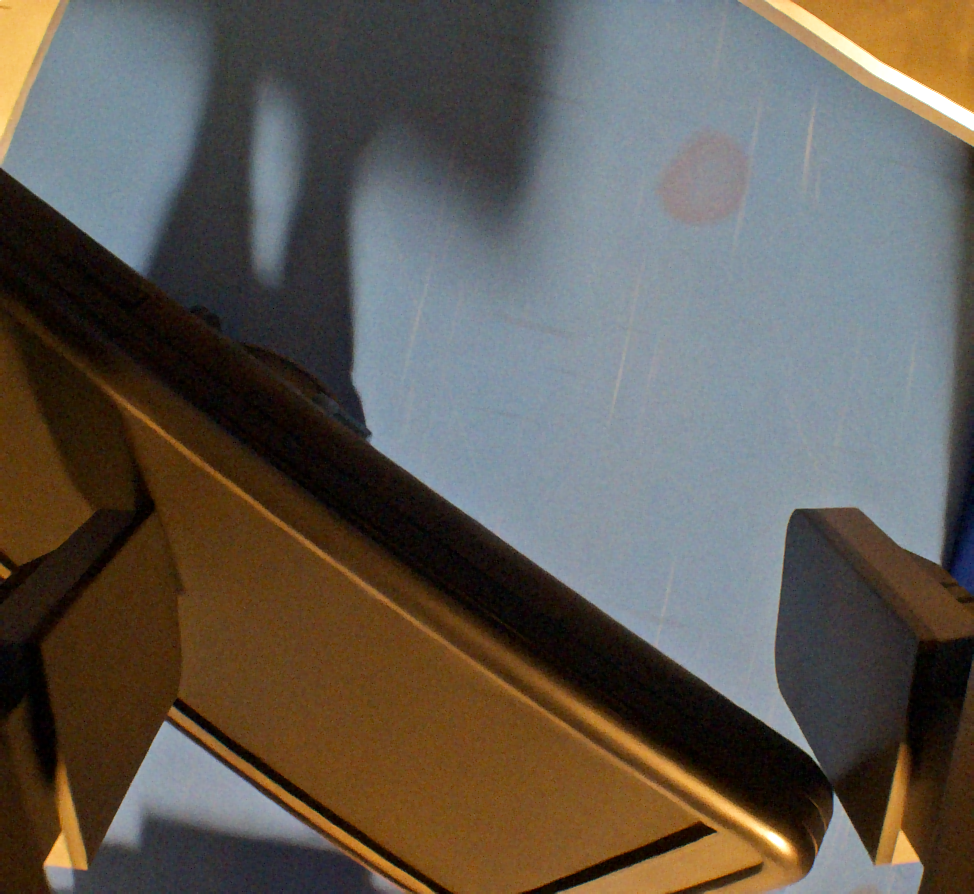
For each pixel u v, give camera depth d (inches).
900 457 8.12
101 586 3.51
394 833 5.41
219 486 3.79
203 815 8.00
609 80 8.34
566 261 8.25
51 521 4.98
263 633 4.47
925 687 3.02
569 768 3.89
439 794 4.71
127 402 3.57
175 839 7.98
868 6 7.08
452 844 5.09
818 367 8.17
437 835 5.10
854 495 8.10
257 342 8.24
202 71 8.39
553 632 3.50
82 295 3.55
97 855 7.98
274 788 5.75
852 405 8.15
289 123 8.35
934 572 3.93
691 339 8.20
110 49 8.42
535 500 8.13
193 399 3.50
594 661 3.49
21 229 3.61
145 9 8.44
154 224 8.31
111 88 8.40
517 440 8.16
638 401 8.17
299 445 3.55
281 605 4.18
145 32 8.43
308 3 8.42
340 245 8.28
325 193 8.31
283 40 8.40
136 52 8.42
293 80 8.38
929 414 8.14
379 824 5.42
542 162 8.30
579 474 8.14
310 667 4.46
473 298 8.24
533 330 8.22
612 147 8.31
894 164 8.28
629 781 3.74
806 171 8.28
